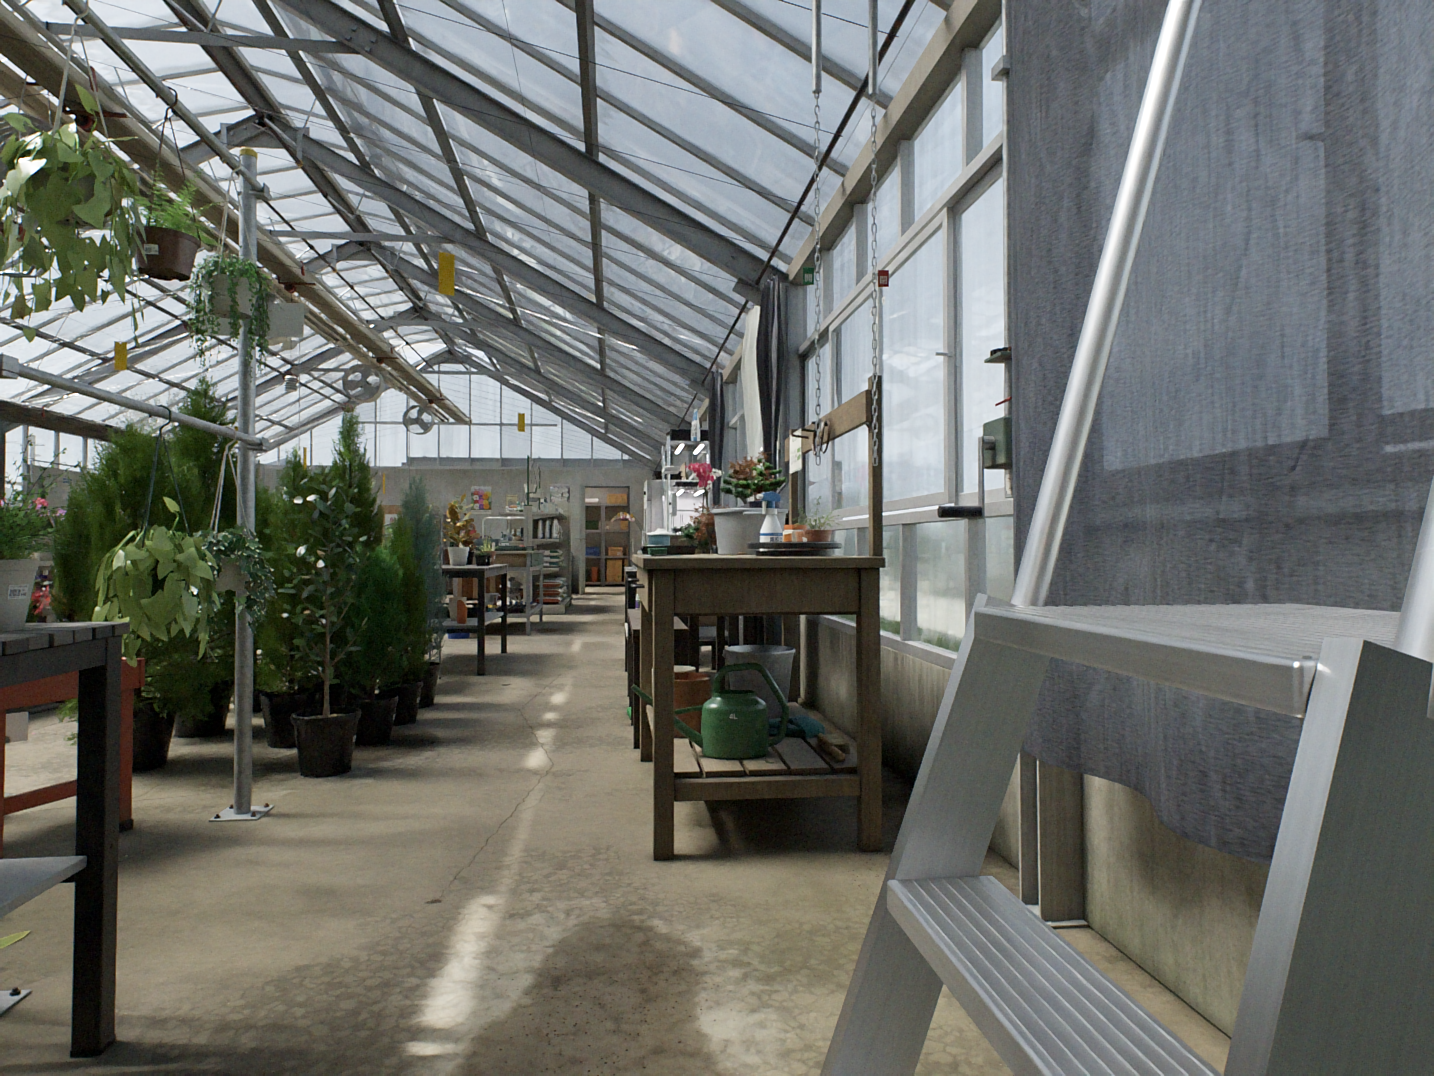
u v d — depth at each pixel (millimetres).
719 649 4718
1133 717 1503
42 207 1760
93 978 1477
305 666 3853
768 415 4687
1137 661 445
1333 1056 312
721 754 2573
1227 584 1193
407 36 4853
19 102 4686
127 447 3366
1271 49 1155
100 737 1486
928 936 560
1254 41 1172
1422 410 938
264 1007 1623
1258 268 1164
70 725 4234
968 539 2625
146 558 2113
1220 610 597
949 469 2785
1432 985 318
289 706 3710
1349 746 322
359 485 4647
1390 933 318
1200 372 1231
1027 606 650
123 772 2638
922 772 660
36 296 1910
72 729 4139
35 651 1309
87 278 1973
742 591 2420
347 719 3272
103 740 1486
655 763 2374
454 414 15330
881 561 2435
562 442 16799
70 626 1452
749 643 3748
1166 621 509
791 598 2435
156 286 9341
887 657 3376
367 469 4743
